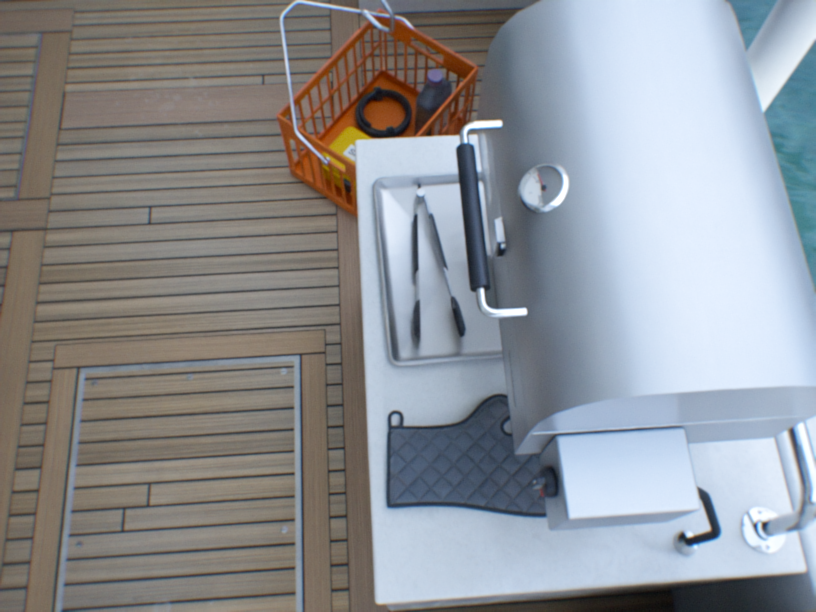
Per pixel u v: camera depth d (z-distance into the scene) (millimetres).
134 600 1623
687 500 816
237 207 1988
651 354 729
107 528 1678
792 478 1134
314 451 1752
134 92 2118
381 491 1112
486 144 1021
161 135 2067
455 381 1178
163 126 2078
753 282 760
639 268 763
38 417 1768
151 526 1681
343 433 1770
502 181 922
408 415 1156
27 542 1663
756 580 1251
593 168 811
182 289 1897
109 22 2209
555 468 847
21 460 1729
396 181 1298
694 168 807
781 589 1171
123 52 2169
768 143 855
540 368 791
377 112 2105
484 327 1210
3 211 1969
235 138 2068
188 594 1630
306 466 1738
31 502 1695
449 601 1198
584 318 759
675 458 833
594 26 879
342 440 1763
